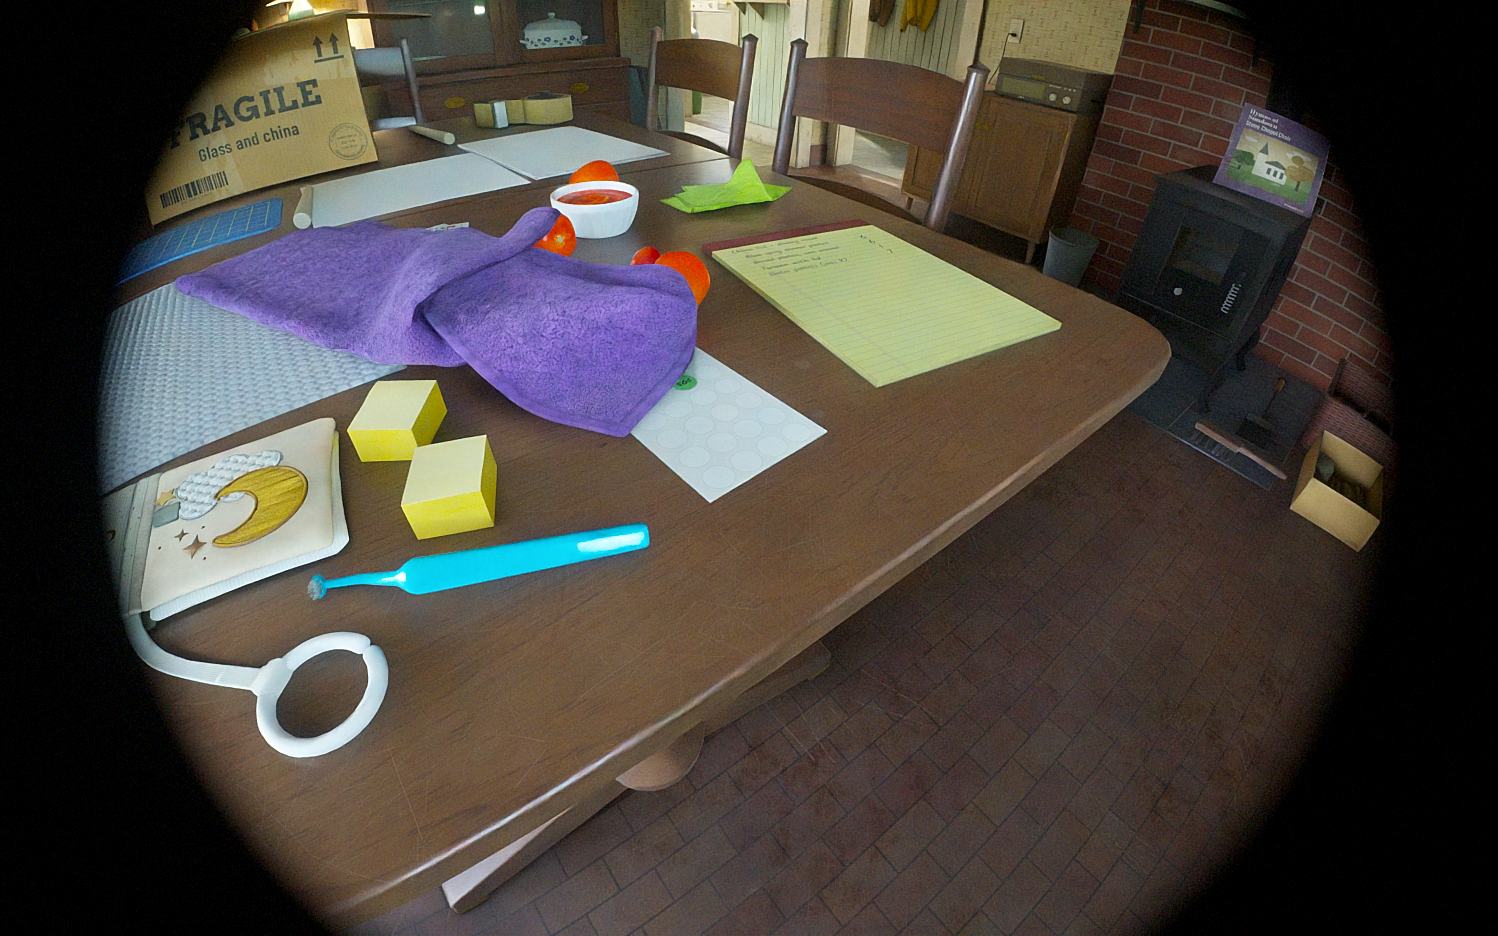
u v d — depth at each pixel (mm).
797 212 725
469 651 241
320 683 223
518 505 311
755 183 748
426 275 417
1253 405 1779
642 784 727
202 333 457
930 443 365
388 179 840
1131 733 937
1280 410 1764
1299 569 1225
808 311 491
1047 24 2508
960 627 1116
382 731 210
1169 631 1104
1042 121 2314
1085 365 451
